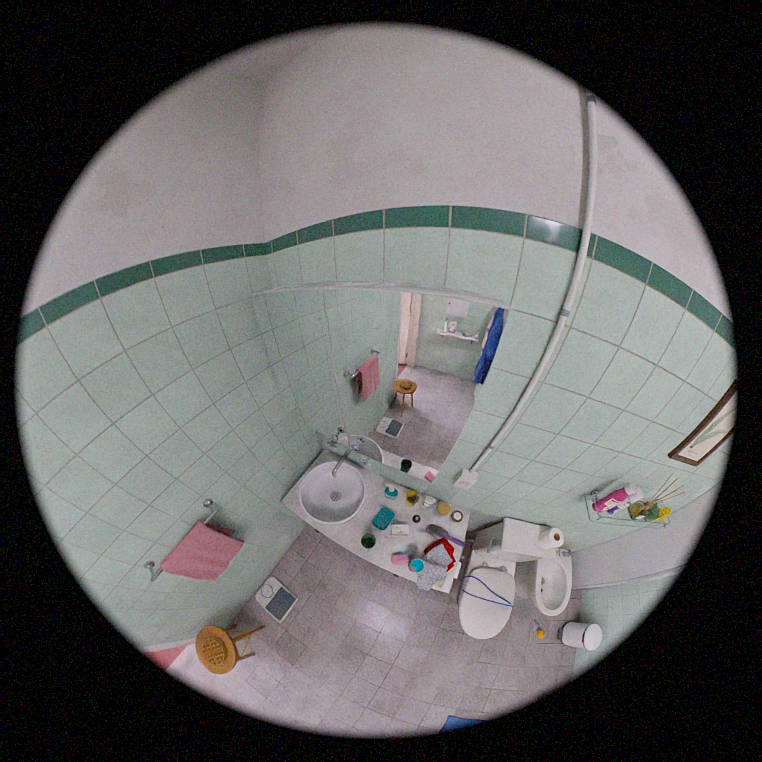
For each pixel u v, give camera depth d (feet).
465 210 0.764
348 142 0.698
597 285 0.563
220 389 1.654
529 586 1.753
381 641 1.631
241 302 1.618
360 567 3.252
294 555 3.348
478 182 0.628
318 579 2.894
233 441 1.915
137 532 0.604
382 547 2.230
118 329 0.581
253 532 2.329
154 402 0.976
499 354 1.179
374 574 3.096
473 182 0.642
